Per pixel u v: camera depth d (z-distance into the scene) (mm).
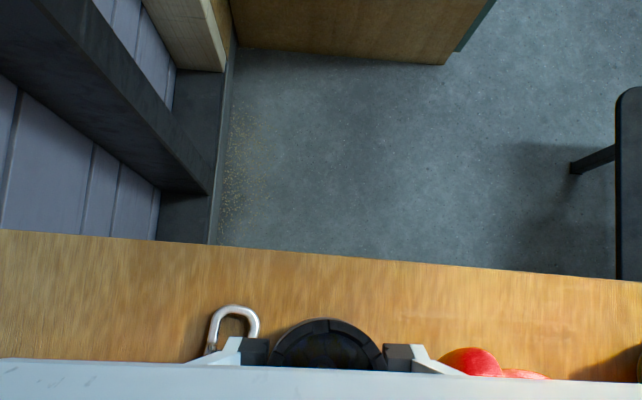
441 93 1409
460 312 335
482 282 338
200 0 924
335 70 1408
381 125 1390
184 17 987
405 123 1393
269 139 1373
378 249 1341
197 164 1005
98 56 504
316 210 1350
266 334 329
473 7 1135
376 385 154
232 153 1364
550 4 1458
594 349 335
